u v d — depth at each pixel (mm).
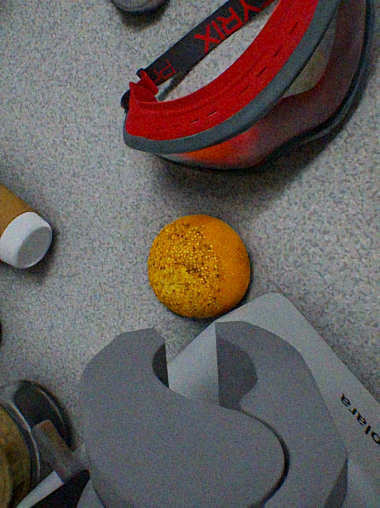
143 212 425
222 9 357
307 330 342
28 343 515
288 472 131
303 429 146
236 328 221
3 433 435
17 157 486
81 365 484
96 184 445
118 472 135
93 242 455
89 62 430
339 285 354
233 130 298
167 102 321
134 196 427
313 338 339
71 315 481
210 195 393
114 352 202
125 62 413
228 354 205
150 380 174
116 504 132
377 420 320
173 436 147
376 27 320
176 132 318
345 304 354
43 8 446
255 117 291
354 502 271
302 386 165
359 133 334
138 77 409
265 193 371
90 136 440
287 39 279
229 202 386
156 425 152
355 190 340
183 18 383
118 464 138
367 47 306
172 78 394
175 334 427
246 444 141
